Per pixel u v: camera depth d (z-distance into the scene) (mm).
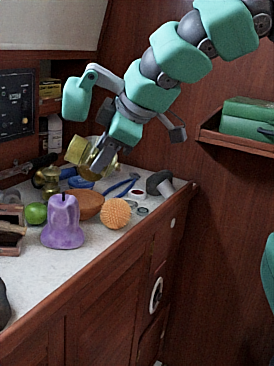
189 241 1343
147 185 1127
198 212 1289
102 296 833
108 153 614
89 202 980
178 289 1434
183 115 1203
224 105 959
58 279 703
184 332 1489
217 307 1376
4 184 1048
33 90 1043
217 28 450
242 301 1317
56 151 1354
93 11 1146
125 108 560
